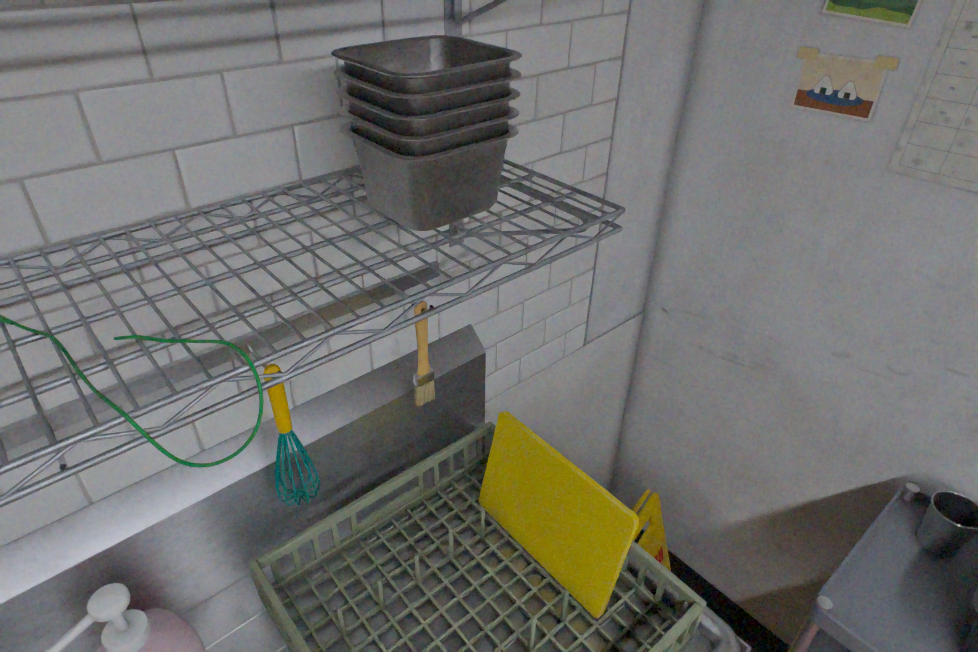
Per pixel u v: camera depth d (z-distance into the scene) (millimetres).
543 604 1024
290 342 967
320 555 1062
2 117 618
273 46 756
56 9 610
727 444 1668
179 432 908
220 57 722
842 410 1383
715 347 1580
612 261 1501
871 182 1171
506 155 1097
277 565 1002
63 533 840
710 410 1669
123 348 799
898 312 1219
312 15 770
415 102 624
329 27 790
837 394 1377
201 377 891
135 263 668
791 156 1263
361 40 825
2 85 608
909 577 1140
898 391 1276
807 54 1172
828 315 1326
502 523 1124
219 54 720
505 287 1262
